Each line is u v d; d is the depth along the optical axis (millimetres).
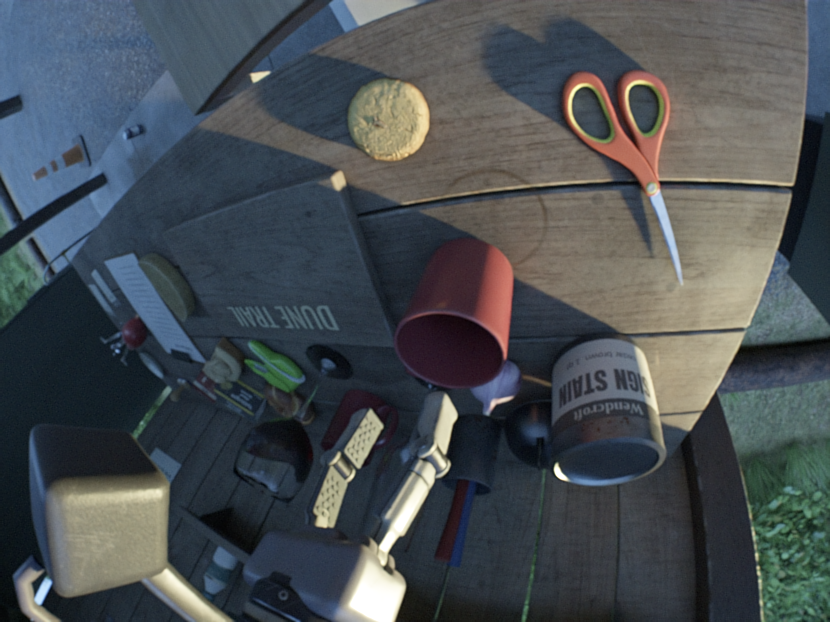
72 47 807
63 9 609
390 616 73
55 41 756
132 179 1448
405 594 384
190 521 467
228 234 315
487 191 248
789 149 115
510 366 327
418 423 146
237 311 410
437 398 157
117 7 677
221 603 387
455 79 183
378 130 212
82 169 1514
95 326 777
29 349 530
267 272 338
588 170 198
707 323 239
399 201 261
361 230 287
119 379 854
